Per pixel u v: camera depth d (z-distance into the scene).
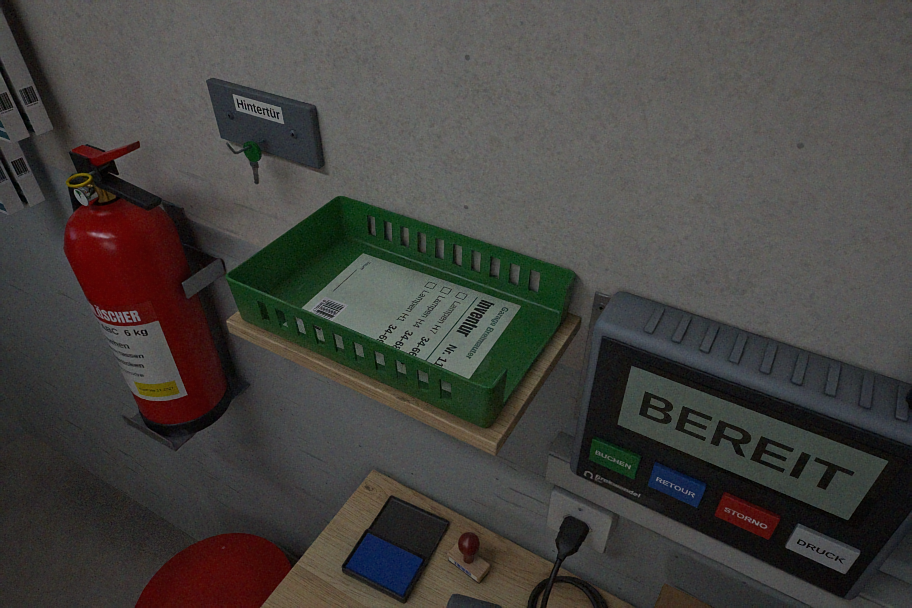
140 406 1.091
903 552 0.667
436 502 1.080
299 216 0.861
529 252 0.694
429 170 0.701
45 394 1.951
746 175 0.532
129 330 0.961
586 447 0.713
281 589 0.969
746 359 0.571
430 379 0.581
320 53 0.688
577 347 0.736
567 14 0.533
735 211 0.554
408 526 1.043
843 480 0.562
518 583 0.975
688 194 0.566
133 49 0.842
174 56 0.809
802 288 0.562
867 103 0.463
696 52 0.500
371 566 0.981
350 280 0.749
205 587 1.387
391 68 0.652
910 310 0.528
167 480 1.824
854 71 0.456
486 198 0.683
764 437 0.579
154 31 0.802
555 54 0.557
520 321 0.694
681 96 0.523
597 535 0.843
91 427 1.906
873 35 0.440
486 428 0.589
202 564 1.429
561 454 0.805
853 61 0.453
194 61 0.796
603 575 0.971
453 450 0.990
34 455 2.260
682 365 0.583
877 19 0.434
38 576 1.932
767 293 0.581
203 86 0.813
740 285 0.590
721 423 0.595
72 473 2.203
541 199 0.648
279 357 1.105
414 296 0.726
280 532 1.593
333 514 1.365
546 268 0.684
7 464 2.233
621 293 0.643
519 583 0.975
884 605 0.669
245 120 0.790
